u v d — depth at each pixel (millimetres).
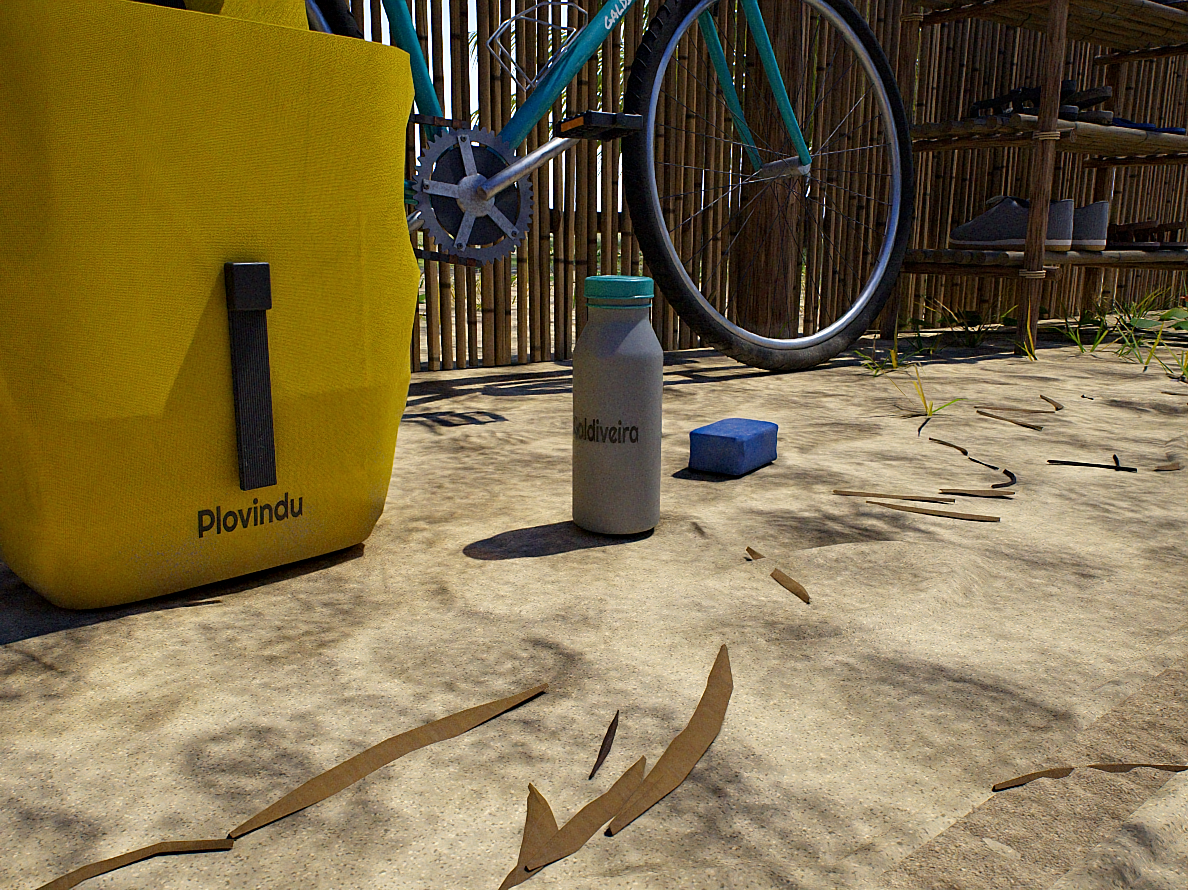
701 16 1609
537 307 1790
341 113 658
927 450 1123
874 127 2233
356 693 524
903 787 440
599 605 646
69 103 541
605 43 1780
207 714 499
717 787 439
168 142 581
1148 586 700
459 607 644
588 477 784
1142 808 421
